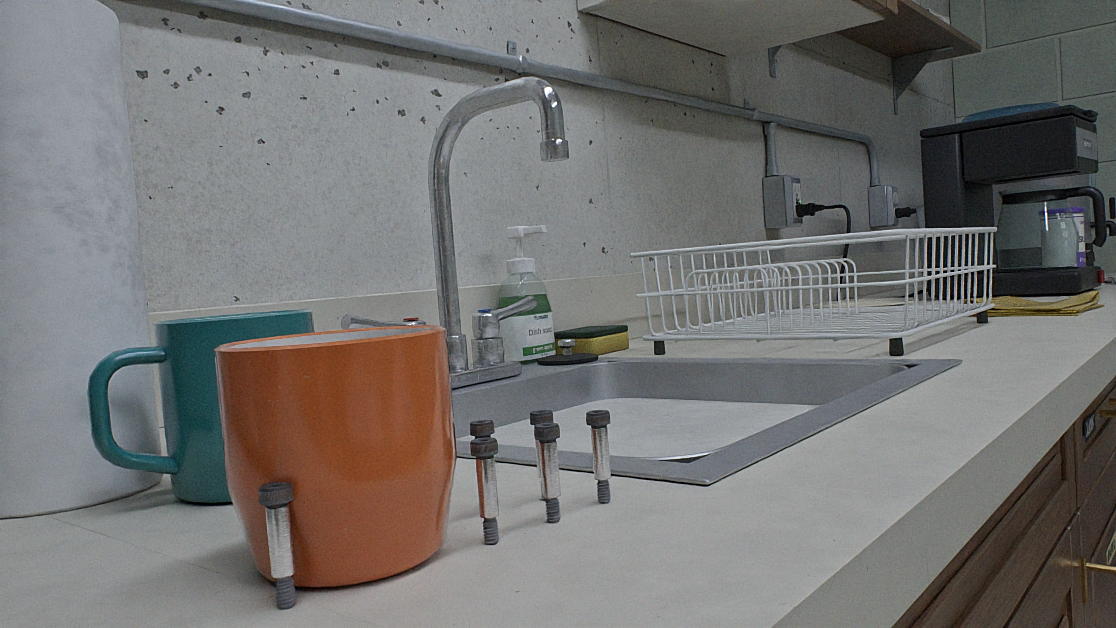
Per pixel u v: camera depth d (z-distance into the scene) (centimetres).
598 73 126.2
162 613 29.0
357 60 92.1
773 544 31.3
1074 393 65.7
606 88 125.5
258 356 28.8
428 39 97.4
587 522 35.9
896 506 34.8
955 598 54.1
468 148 104.8
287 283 84.6
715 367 87.9
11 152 43.5
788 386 82.8
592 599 27.4
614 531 34.3
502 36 110.1
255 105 82.5
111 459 42.3
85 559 36.0
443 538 33.0
